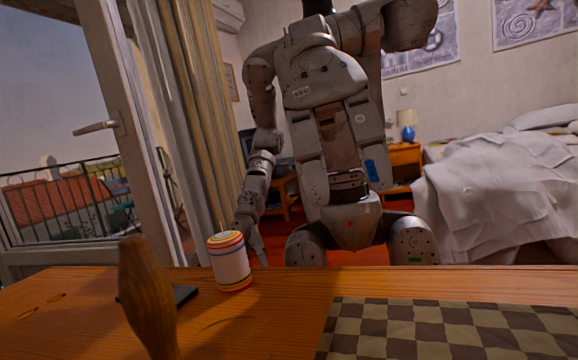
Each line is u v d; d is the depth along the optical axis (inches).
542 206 43.56
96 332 14.33
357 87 10.90
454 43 109.02
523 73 104.62
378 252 79.34
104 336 13.85
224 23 122.05
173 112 79.97
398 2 14.79
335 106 11.35
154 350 5.91
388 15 15.32
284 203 120.57
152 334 5.73
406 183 121.38
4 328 16.76
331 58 11.90
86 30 30.37
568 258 48.00
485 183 49.65
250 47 138.80
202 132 82.30
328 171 24.10
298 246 25.56
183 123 80.54
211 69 86.71
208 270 18.82
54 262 42.77
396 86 120.26
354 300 12.61
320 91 11.12
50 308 18.02
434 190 56.66
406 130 116.98
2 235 47.33
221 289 15.51
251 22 135.70
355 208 24.31
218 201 85.82
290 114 11.58
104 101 31.89
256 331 11.99
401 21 15.08
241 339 11.70
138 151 31.87
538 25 99.75
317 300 13.24
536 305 10.24
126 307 5.60
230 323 12.88
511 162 49.58
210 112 84.25
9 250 47.66
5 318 18.00
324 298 13.27
